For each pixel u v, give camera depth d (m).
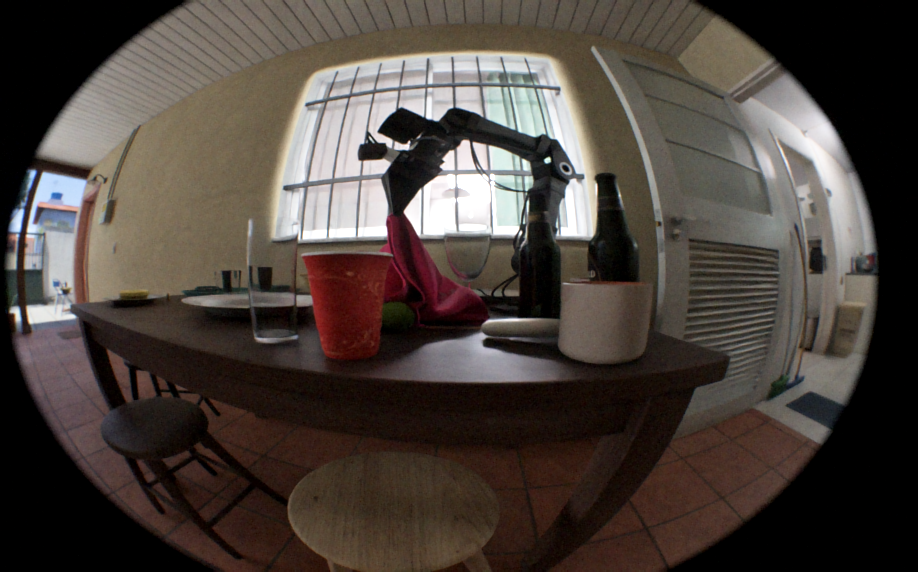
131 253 1.143
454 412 0.210
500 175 0.934
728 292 0.651
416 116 0.400
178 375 0.247
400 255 0.390
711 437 0.573
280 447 0.749
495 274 0.923
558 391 0.162
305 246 0.986
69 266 2.478
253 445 0.718
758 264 0.622
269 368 0.183
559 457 0.738
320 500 0.228
